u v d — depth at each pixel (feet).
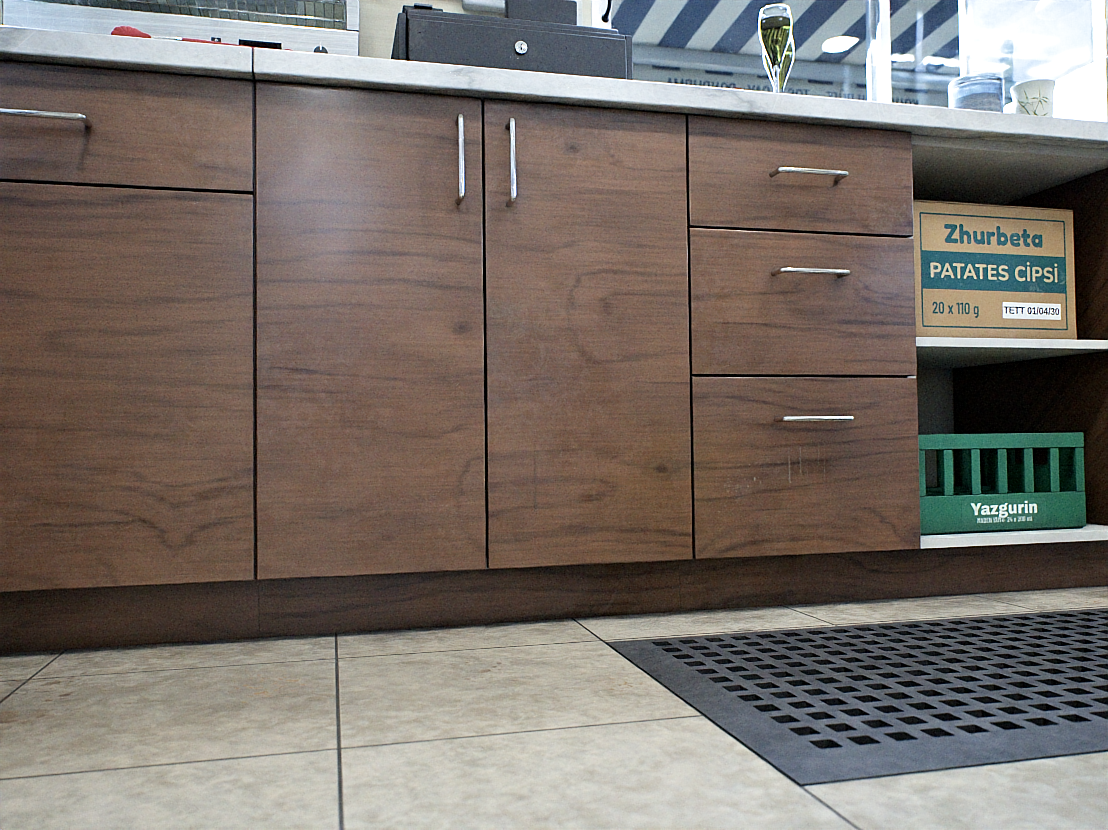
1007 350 6.157
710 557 5.225
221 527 4.596
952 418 7.823
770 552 5.316
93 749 3.103
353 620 4.960
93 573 4.448
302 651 4.509
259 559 4.635
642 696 3.658
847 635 4.578
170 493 4.543
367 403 4.787
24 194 4.424
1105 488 6.296
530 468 4.987
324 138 4.774
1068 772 2.788
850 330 5.485
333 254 4.768
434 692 3.751
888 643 4.387
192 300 4.594
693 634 4.789
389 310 4.829
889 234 5.571
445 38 5.022
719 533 5.243
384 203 4.839
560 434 5.034
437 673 4.055
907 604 5.558
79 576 4.433
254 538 4.669
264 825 2.473
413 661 4.279
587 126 5.124
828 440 5.428
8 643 4.555
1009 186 6.714
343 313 4.771
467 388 4.917
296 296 4.717
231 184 4.656
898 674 3.820
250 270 4.666
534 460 4.994
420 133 4.896
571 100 5.058
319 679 3.977
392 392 4.820
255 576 4.690
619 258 5.146
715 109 5.232
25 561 4.378
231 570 4.601
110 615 4.670
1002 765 2.853
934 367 7.667
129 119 4.548
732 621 5.112
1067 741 3.016
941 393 7.804
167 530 4.534
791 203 5.416
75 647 4.627
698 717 3.376
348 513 4.747
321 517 4.714
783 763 2.863
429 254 4.889
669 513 5.173
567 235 5.077
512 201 4.895
